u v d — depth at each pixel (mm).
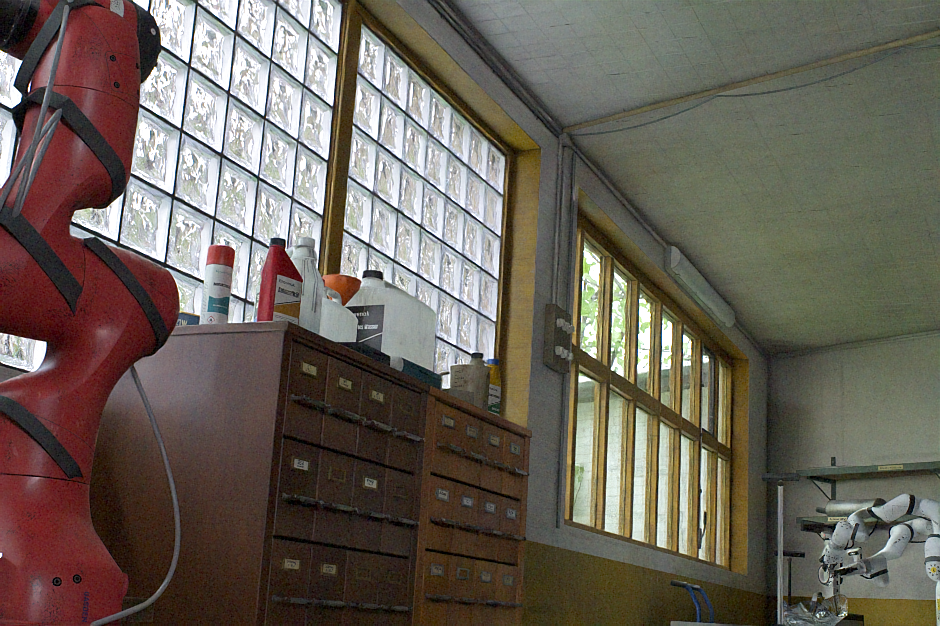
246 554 2660
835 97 5560
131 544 2786
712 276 8421
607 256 7194
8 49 1348
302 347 2830
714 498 9259
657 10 4886
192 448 2781
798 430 10237
